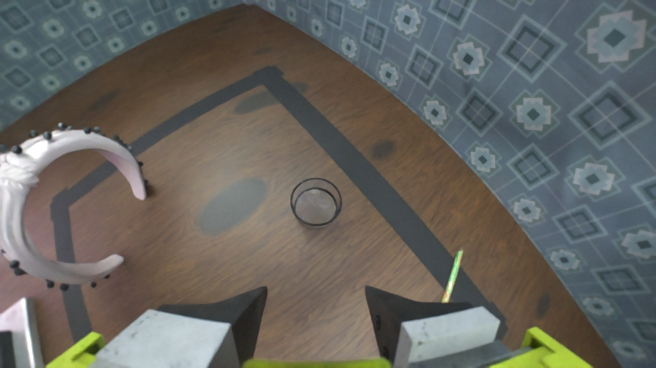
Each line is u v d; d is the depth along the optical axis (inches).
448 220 10.17
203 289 8.07
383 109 13.19
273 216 9.78
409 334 2.39
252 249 9.05
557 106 5.99
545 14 4.68
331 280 8.71
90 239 8.26
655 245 4.17
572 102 5.41
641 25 2.71
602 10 3.30
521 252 9.48
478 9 6.49
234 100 12.85
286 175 10.72
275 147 11.40
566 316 7.73
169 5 15.97
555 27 4.65
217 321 2.72
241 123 12.03
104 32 13.52
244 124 12.00
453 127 11.37
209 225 9.35
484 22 6.65
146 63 15.00
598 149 5.22
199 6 18.11
